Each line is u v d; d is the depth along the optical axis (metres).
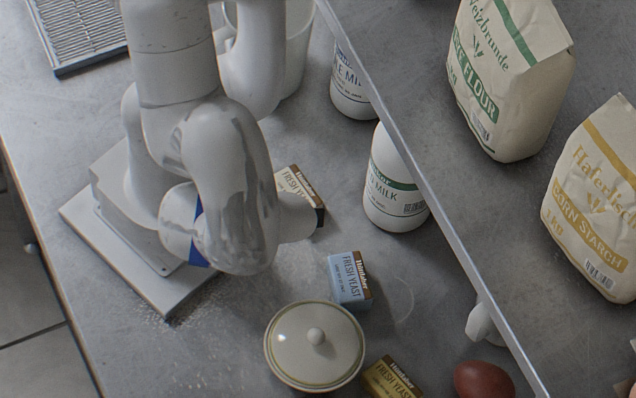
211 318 1.715
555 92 1.178
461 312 1.786
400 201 1.749
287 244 1.786
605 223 1.122
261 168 1.349
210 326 1.710
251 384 1.683
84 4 1.890
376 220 1.808
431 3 1.326
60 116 1.810
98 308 1.691
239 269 1.366
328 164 1.854
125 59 1.872
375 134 1.702
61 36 1.853
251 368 1.693
